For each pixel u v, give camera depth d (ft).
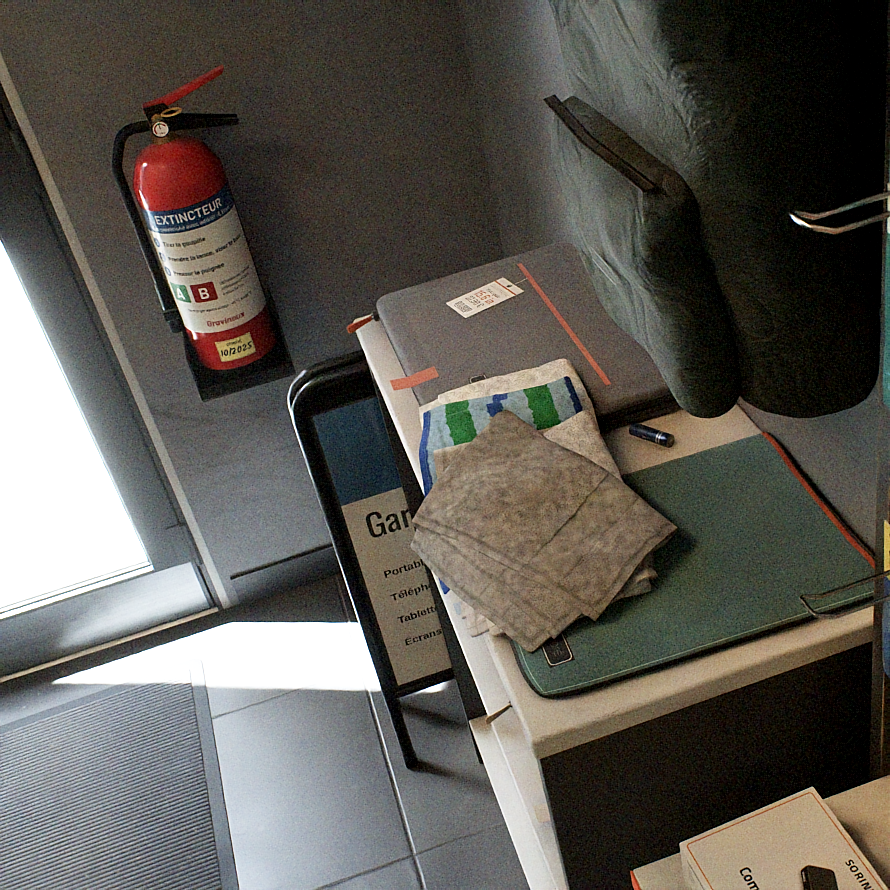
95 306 6.854
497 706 4.740
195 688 7.697
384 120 6.733
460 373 4.372
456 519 3.636
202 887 6.440
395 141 6.816
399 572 6.198
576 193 2.933
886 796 3.213
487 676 4.879
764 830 3.016
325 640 7.847
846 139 2.404
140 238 6.357
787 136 2.290
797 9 2.189
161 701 7.641
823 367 2.653
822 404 2.733
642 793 3.345
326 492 5.834
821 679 3.291
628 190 2.556
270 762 7.089
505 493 3.614
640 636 3.272
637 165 2.574
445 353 4.506
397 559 6.156
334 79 6.533
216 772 7.093
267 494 7.874
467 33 6.462
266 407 7.519
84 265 6.704
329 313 7.287
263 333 6.685
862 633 3.222
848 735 3.465
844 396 2.728
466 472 3.743
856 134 2.598
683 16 2.185
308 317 7.263
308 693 7.488
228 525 7.921
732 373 2.727
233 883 6.440
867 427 3.220
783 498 3.644
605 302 3.177
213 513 7.837
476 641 5.052
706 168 2.390
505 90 6.023
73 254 6.657
